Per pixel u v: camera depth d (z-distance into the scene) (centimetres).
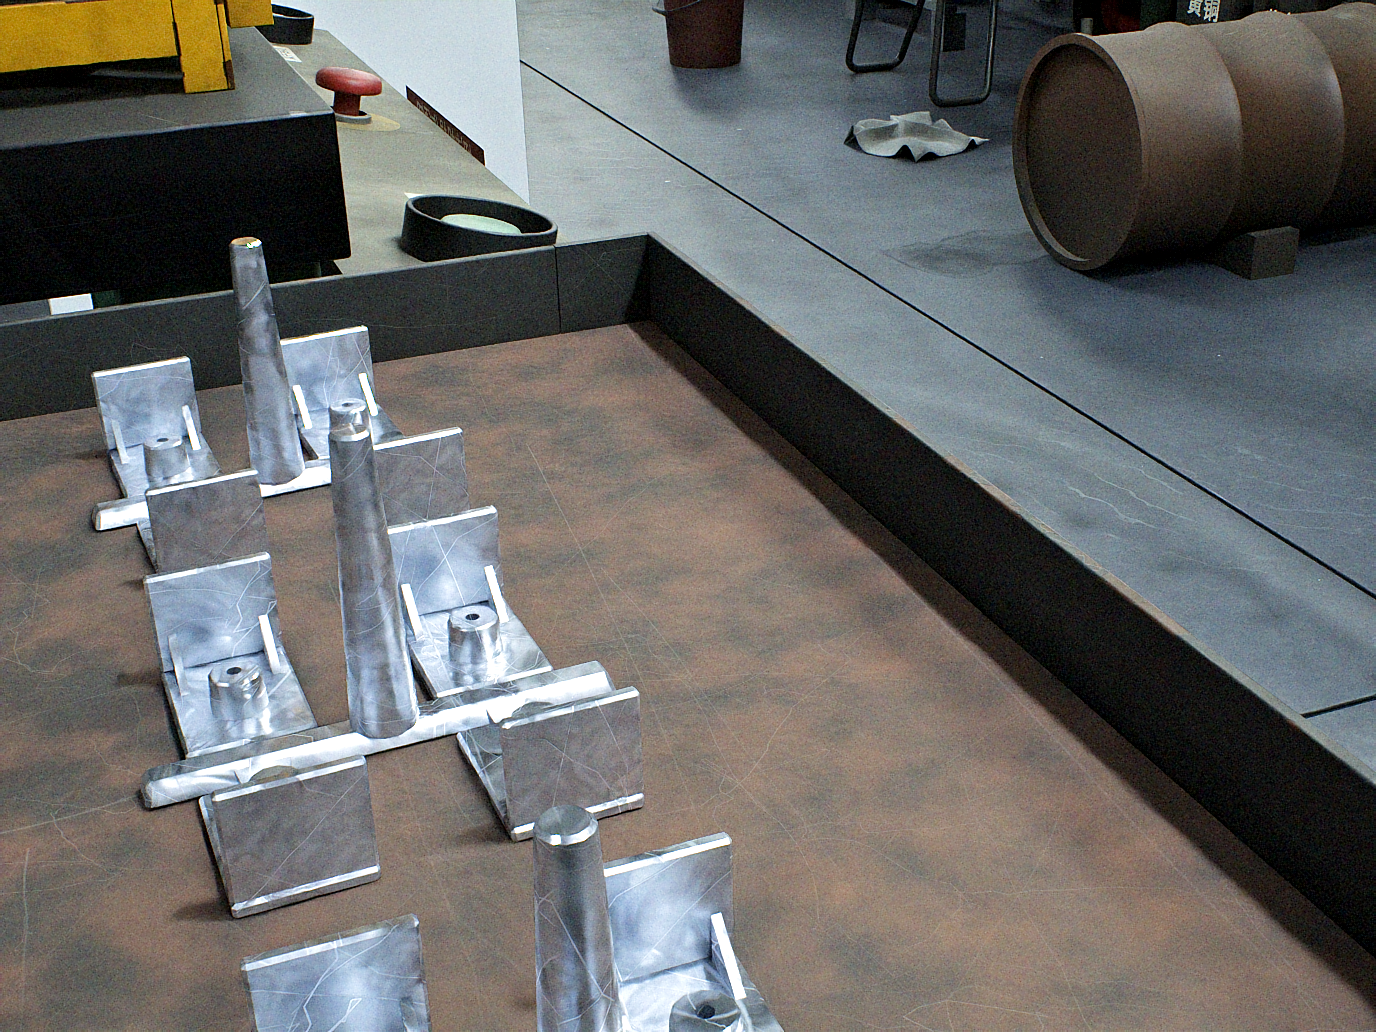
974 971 32.0
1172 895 33.8
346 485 36.2
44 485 52.8
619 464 53.1
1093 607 39.3
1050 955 32.3
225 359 59.7
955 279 289.5
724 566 46.8
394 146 99.5
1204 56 275.6
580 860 23.3
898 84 427.4
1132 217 272.9
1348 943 32.4
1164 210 275.0
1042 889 34.1
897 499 47.9
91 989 32.2
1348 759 32.1
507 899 34.2
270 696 40.7
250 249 48.4
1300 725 33.1
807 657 42.4
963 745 38.7
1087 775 37.5
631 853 35.5
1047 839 35.5
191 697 40.8
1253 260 283.3
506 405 57.7
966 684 41.0
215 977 32.4
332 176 66.9
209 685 39.8
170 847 36.1
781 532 48.6
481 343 63.0
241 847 33.2
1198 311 271.9
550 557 47.6
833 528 48.7
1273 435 227.6
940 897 33.9
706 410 56.8
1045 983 31.6
